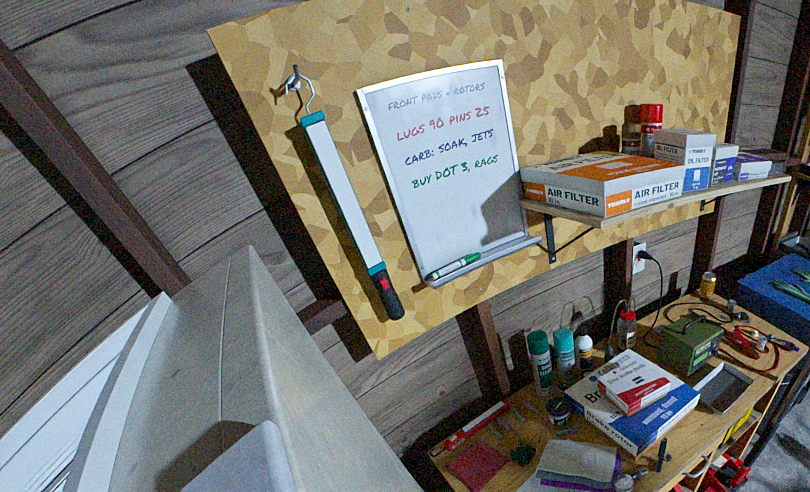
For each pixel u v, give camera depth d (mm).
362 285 667
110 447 158
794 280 1434
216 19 225
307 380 276
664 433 1079
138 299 416
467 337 1071
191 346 221
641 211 641
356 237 551
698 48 602
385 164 504
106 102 209
